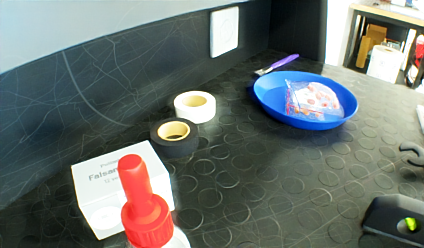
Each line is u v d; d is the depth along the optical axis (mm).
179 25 351
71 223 209
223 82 456
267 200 238
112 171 201
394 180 249
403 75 2338
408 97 421
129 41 291
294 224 213
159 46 334
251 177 264
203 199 240
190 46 387
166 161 285
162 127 309
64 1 99
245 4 476
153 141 287
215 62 459
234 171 272
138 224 127
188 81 413
